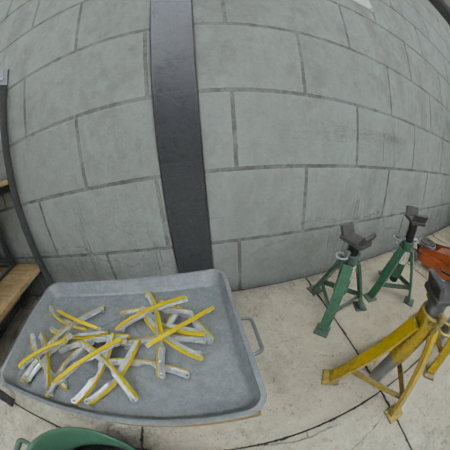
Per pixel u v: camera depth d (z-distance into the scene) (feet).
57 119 1.319
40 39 0.843
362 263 2.466
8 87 0.966
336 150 1.785
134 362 1.051
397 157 1.890
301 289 2.231
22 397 0.644
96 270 2.011
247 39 1.270
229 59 1.350
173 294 1.764
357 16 1.060
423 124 1.704
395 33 1.079
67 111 1.314
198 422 0.622
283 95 1.525
